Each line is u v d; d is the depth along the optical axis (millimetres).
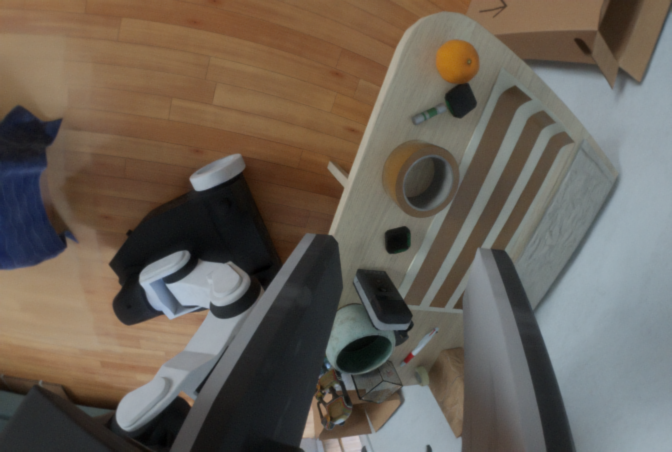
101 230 937
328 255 67
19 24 420
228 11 664
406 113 345
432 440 1130
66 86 607
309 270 60
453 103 336
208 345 563
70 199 821
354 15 769
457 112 345
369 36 825
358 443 2940
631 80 497
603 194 549
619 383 519
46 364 1194
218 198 835
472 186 437
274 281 57
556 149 434
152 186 921
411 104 339
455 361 685
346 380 672
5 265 557
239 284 629
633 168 529
